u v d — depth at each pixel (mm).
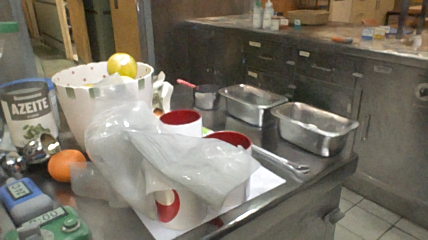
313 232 708
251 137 749
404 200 1775
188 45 3021
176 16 2864
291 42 2030
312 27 2352
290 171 615
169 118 648
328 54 1871
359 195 1991
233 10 3230
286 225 627
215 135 554
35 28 7521
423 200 1646
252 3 3187
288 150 691
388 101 1668
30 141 593
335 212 729
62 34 5415
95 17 3953
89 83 748
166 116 641
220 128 797
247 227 504
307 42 1936
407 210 1776
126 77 635
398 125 1658
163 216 471
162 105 912
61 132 790
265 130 783
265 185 573
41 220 440
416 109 1569
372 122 1766
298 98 2129
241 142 551
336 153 662
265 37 2194
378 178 1819
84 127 624
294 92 2143
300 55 2031
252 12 3216
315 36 1997
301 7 5746
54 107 766
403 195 1721
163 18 2793
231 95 824
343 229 1726
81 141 652
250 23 2629
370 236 1676
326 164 636
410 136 1623
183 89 1083
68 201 542
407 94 1580
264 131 778
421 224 1733
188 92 1054
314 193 605
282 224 617
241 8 3285
